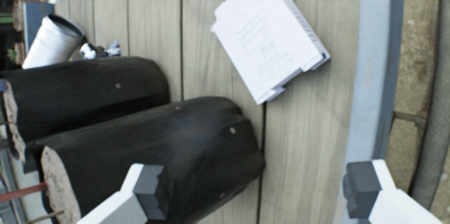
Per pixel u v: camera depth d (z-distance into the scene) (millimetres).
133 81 343
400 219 85
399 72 844
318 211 278
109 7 457
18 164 1442
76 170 168
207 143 246
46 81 272
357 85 161
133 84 342
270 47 253
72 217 186
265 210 323
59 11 613
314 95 259
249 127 299
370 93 157
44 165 214
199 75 349
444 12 365
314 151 269
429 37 763
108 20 466
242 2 262
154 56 398
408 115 588
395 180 909
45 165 208
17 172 1441
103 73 321
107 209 97
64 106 275
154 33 389
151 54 402
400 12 179
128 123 225
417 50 794
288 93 276
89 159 180
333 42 237
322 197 272
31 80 262
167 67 384
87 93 299
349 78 235
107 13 464
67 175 161
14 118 267
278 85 267
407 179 880
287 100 278
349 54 230
